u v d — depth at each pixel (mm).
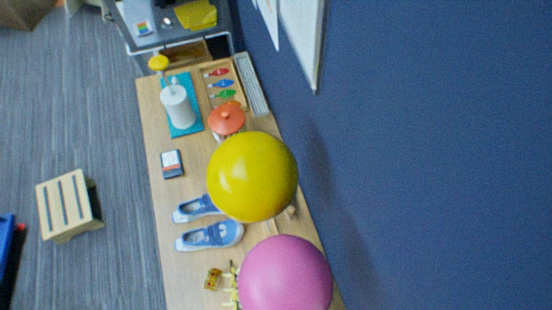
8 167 2331
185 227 1248
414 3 340
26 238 2087
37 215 2156
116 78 2681
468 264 374
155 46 1677
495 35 257
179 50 2345
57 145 2402
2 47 2890
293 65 887
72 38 2917
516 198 282
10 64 2794
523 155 263
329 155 789
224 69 1602
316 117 807
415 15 344
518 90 251
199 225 1250
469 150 321
